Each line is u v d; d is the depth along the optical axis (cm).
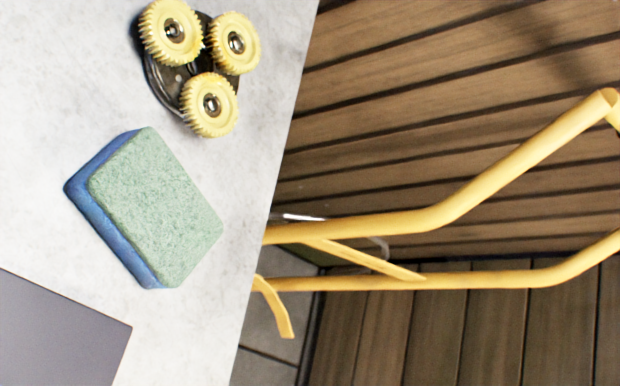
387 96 103.5
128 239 43.9
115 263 46.5
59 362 40.8
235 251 54.4
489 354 153.2
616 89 90.2
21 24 43.3
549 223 136.3
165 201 45.9
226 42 52.3
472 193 72.6
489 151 113.4
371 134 117.4
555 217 133.3
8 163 41.9
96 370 42.5
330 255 186.4
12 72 42.6
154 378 47.9
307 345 191.2
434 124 108.7
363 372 174.1
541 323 148.0
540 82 93.2
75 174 45.0
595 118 66.7
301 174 140.5
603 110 66.1
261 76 58.4
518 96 97.9
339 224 84.0
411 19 86.3
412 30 88.6
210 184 53.2
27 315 39.7
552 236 143.2
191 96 49.0
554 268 95.6
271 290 123.9
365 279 117.6
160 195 45.6
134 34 49.4
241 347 175.0
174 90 49.6
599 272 145.4
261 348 179.2
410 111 107.4
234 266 54.2
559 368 141.6
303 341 191.6
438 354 161.7
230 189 54.6
